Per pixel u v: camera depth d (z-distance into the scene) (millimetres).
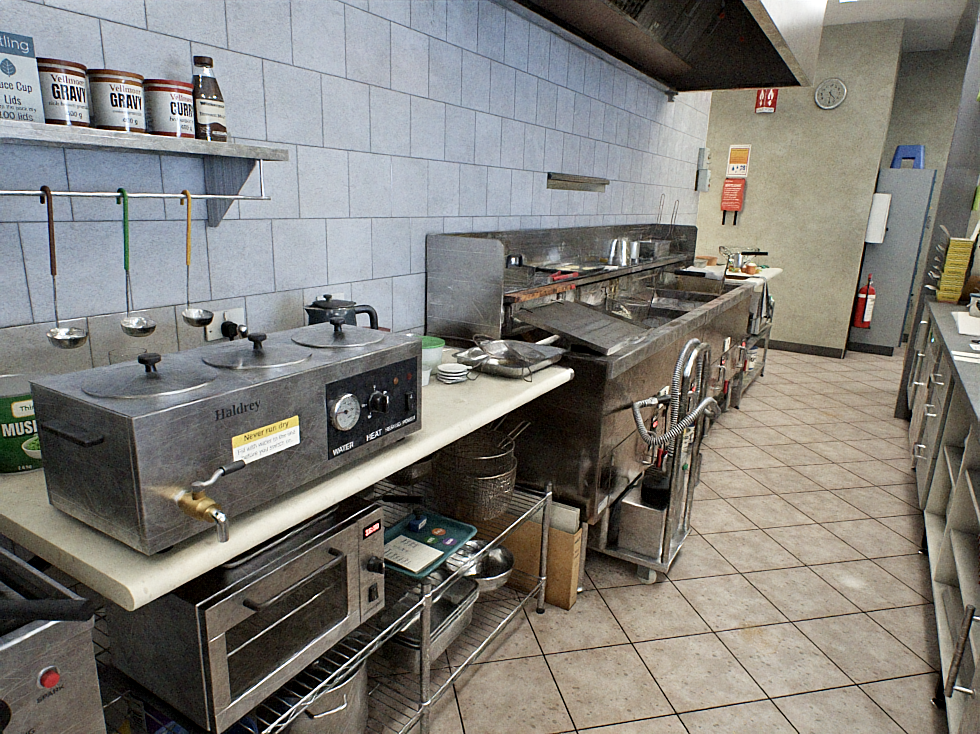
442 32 2245
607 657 2034
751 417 4400
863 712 1849
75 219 1330
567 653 2045
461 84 2391
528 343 2159
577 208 3460
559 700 1852
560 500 2276
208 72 1527
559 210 3275
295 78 1744
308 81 1783
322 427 1130
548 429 2240
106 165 1365
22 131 1047
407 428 1349
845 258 6024
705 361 2451
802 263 6221
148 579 868
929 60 6491
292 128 1763
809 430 4180
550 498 2121
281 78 1706
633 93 3882
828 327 6220
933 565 2196
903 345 6952
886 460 3723
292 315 1873
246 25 1592
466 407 1612
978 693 1190
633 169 4097
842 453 3806
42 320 1308
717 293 4084
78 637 823
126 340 1464
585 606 2285
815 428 4226
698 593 2386
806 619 2260
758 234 6370
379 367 1235
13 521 999
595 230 3679
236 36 1574
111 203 1386
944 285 3864
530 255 3046
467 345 2344
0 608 683
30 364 1302
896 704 1883
